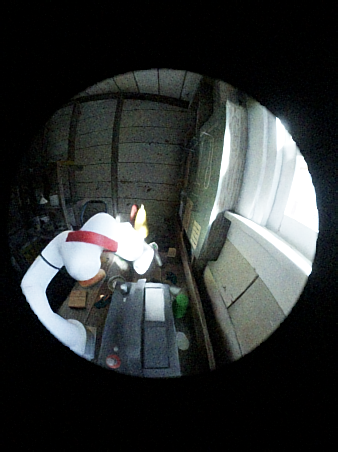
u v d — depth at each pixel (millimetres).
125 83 419
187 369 150
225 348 196
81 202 954
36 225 841
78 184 1033
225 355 174
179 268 616
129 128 803
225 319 274
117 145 855
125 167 981
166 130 822
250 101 142
